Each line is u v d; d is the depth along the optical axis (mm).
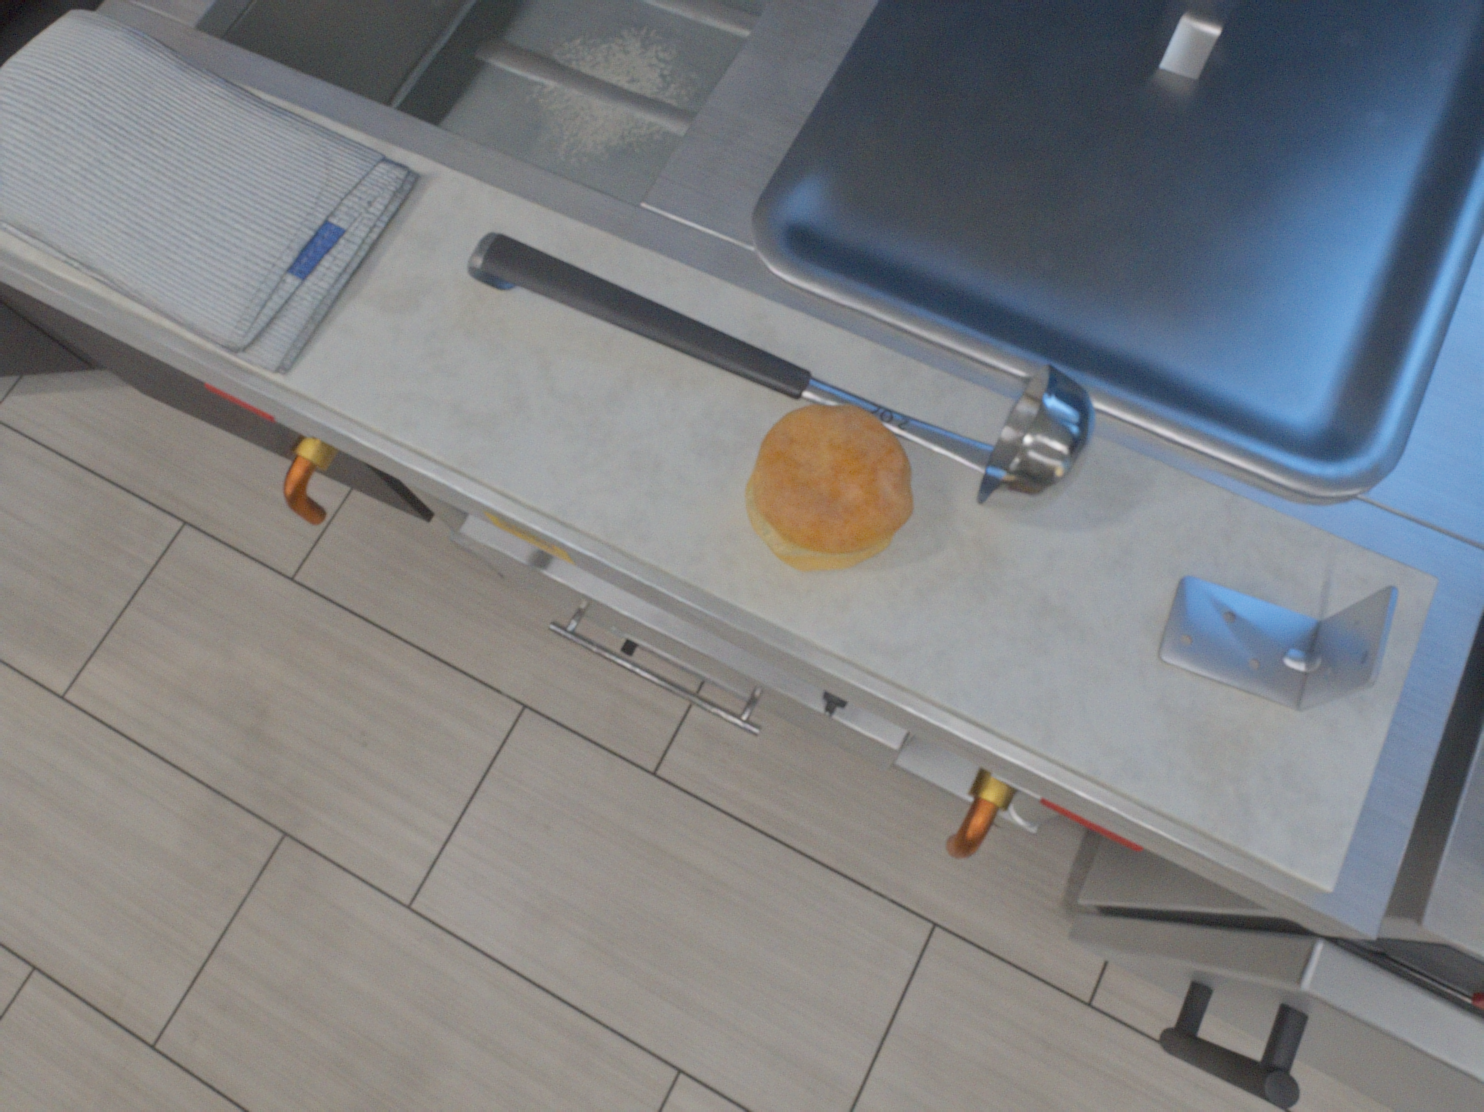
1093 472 458
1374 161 510
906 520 427
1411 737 424
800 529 421
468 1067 1234
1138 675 428
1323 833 403
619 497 470
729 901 1274
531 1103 1216
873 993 1229
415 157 540
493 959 1271
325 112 569
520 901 1291
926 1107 1186
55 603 1466
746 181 534
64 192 514
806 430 432
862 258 512
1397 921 512
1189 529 446
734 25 774
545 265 483
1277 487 461
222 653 1424
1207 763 415
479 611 1417
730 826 1303
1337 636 404
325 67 701
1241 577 438
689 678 1367
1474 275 489
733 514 463
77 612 1459
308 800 1350
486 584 1429
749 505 446
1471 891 490
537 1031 1241
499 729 1363
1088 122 529
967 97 539
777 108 548
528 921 1283
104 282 517
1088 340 490
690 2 783
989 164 525
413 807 1338
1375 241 496
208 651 1426
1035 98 536
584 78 767
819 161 528
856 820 1294
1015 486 406
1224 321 488
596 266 510
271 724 1387
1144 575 441
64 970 1302
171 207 514
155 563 1475
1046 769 430
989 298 500
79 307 548
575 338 498
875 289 502
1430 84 522
